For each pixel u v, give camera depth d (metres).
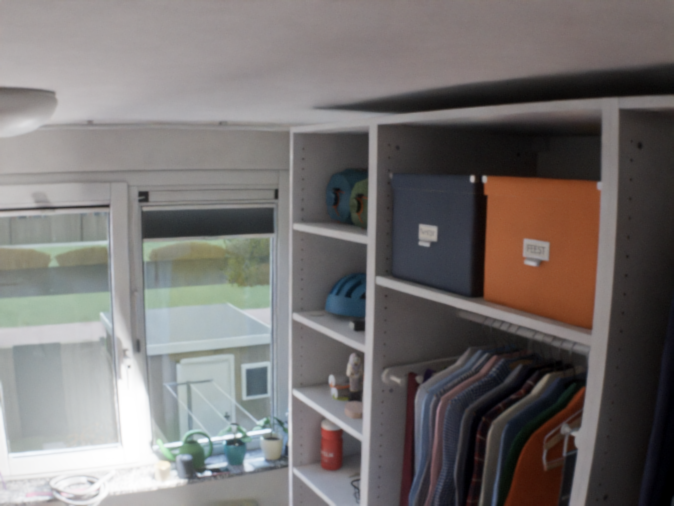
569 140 1.794
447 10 0.735
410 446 1.753
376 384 1.751
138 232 2.807
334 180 2.070
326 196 2.070
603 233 1.043
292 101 1.841
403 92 1.579
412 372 1.747
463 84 1.386
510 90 1.440
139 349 2.836
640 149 1.030
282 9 0.753
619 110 0.994
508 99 1.620
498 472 1.385
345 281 2.084
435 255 1.518
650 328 1.102
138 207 2.793
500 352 1.691
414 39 0.920
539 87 1.355
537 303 1.240
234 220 2.992
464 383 1.593
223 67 1.205
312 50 1.032
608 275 1.038
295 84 1.465
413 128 1.704
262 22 0.824
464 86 1.418
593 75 1.128
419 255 1.573
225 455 2.982
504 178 1.301
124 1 0.685
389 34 0.891
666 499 0.996
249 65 1.186
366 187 1.831
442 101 1.750
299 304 2.181
